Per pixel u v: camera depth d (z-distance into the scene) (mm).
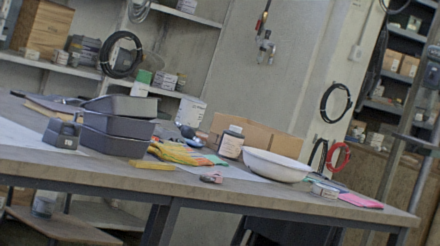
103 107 3947
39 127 4091
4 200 6637
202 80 7490
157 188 3749
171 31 7699
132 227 7333
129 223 7382
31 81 7131
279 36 7170
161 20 7735
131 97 3984
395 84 9417
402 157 8251
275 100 7127
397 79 9709
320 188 4537
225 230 7231
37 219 5031
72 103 4762
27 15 6646
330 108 7093
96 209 7498
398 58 8782
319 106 7014
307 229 5756
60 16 6745
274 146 4911
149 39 7707
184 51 7610
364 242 7589
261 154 4796
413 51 9757
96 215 7313
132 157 4054
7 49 6576
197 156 4387
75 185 3552
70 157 3661
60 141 3754
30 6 6639
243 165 4804
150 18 7662
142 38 7662
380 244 8083
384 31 8240
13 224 6972
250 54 7285
